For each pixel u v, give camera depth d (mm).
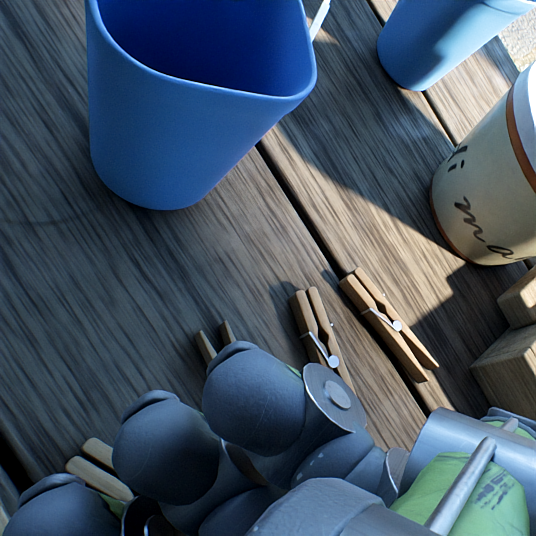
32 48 199
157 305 196
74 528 72
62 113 198
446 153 344
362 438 78
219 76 198
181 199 198
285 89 169
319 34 305
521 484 56
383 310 255
